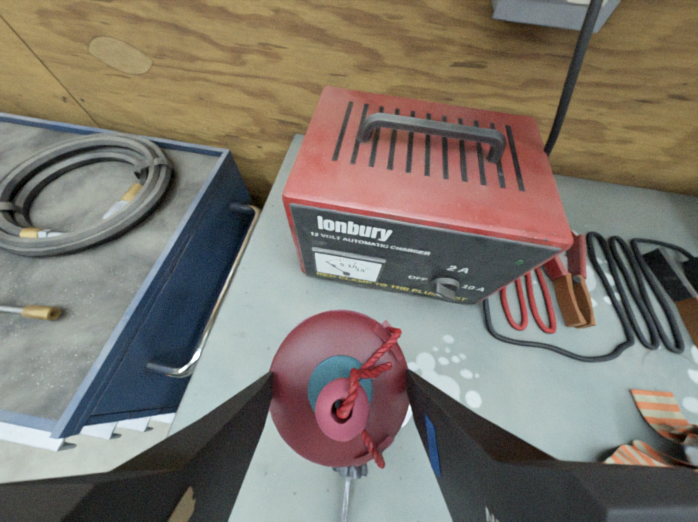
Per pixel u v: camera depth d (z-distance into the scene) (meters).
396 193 0.195
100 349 0.305
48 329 0.313
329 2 0.295
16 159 0.442
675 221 0.399
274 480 0.225
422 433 0.096
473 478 0.067
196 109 0.449
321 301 0.306
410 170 0.207
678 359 0.295
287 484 0.224
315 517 0.215
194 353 0.364
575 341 0.299
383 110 0.245
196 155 0.470
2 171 0.428
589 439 0.253
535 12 0.239
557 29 0.283
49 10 0.351
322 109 0.242
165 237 0.383
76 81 0.441
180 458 0.060
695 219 0.403
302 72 0.366
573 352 0.293
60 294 0.334
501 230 0.185
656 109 0.333
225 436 0.074
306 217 0.203
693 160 0.382
